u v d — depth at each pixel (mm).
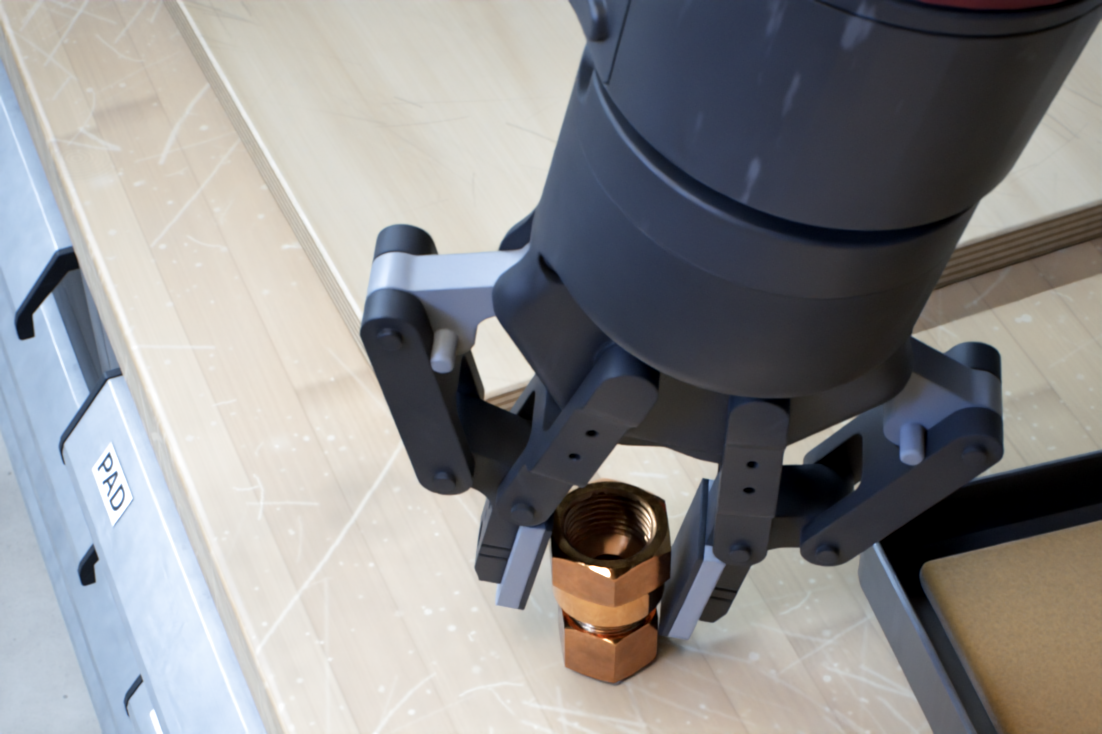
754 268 365
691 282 373
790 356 385
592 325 422
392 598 542
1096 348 600
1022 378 592
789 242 359
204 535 557
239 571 547
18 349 1022
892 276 372
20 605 1774
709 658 531
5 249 850
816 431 446
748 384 391
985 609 525
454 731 516
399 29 666
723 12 322
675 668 529
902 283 377
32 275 830
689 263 369
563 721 518
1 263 850
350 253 600
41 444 989
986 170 351
